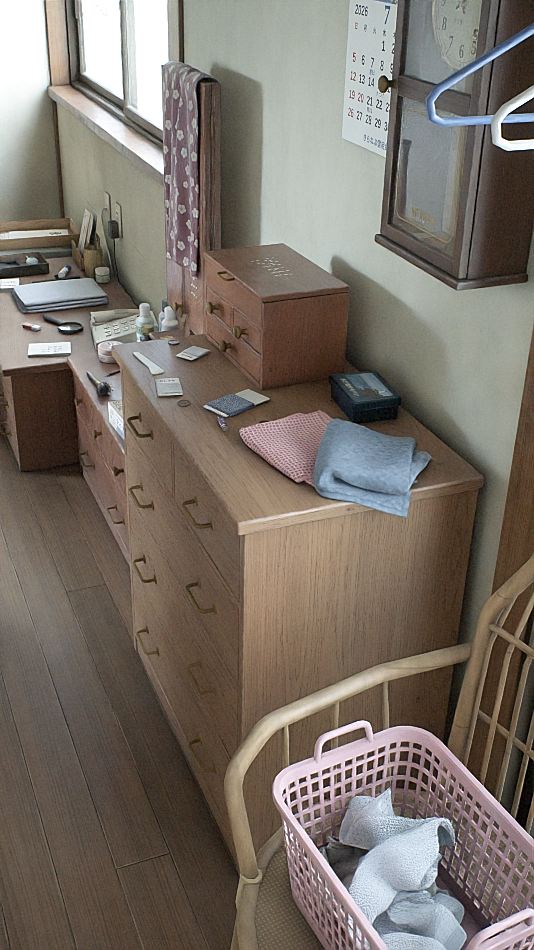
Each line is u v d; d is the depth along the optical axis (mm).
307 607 1861
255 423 2029
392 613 1950
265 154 2642
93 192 4502
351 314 2330
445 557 1935
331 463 1783
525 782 2021
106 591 3006
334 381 2097
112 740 2477
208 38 2887
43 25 4756
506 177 1598
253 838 2096
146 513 2383
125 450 2481
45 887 2106
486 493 1924
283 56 2443
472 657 1713
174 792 2337
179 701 2383
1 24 4688
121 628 2856
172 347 2362
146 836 2226
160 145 3723
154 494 2280
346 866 1608
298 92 2399
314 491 1801
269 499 1773
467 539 1935
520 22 1487
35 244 4494
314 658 1927
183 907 2072
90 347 3573
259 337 2122
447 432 2020
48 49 4807
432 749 1633
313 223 2440
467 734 1757
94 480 3397
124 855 2181
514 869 1490
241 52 2680
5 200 5051
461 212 1611
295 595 1837
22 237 4600
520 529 1809
